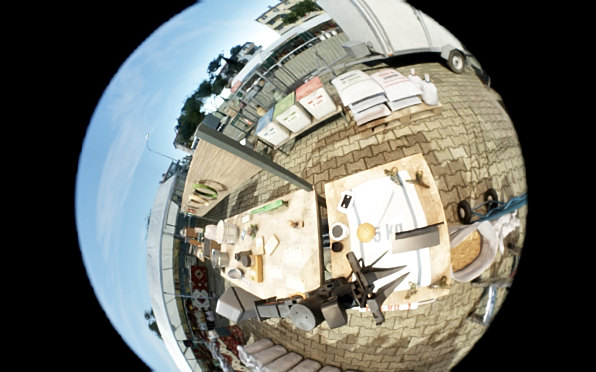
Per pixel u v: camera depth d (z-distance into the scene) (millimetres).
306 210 608
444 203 674
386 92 824
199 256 1993
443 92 573
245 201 2766
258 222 830
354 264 218
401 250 327
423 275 260
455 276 223
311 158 1823
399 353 369
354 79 845
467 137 456
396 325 591
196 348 2562
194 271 3451
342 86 928
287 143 2332
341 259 480
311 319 158
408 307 284
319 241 536
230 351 979
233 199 3303
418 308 543
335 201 571
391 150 1114
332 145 1639
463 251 273
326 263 1054
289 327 1244
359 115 1162
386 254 376
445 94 558
